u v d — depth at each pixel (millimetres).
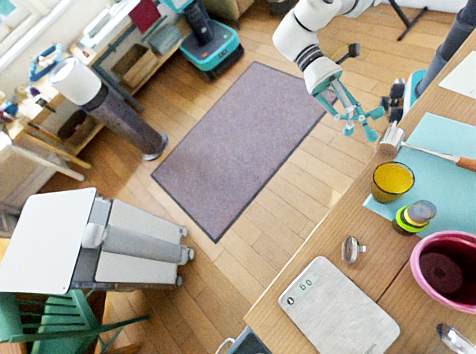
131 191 2181
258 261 1553
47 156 2577
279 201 1666
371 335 517
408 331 513
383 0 2040
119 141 2529
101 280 942
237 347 752
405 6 1963
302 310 579
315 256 633
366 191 654
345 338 530
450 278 515
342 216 650
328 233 645
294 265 642
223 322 1477
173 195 1992
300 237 1526
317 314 565
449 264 524
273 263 1516
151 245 1229
